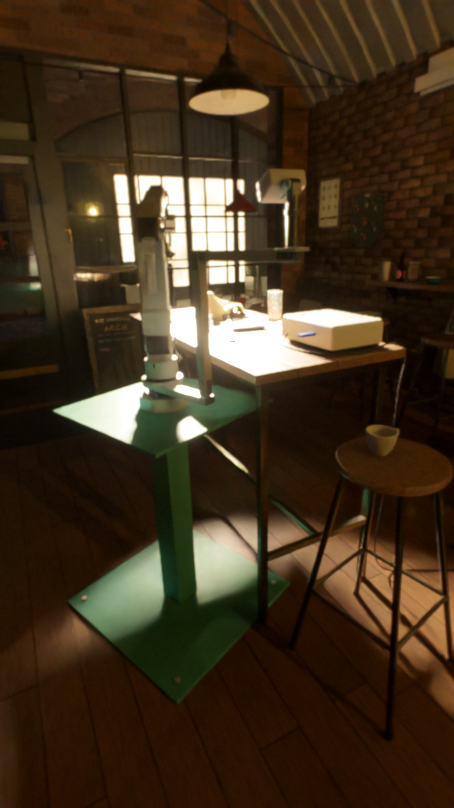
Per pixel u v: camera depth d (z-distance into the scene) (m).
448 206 3.188
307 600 1.432
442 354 3.322
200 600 1.723
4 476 2.742
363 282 4.079
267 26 3.821
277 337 1.703
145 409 1.428
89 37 3.337
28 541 2.124
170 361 1.395
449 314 3.337
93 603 1.725
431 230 3.346
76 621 1.661
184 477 1.572
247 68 3.934
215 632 1.579
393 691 1.210
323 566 1.901
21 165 3.406
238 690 1.386
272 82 4.073
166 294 1.324
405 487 1.092
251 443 3.087
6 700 1.379
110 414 1.415
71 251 3.745
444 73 2.957
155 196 1.393
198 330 1.216
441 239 3.285
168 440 1.213
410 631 1.252
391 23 3.127
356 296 4.187
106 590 1.788
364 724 1.279
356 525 1.704
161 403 1.400
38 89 3.291
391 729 1.229
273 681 1.411
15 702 1.372
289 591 1.772
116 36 3.414
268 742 1.240
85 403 1.522
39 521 2.278
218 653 1.498
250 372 1.255
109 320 3.640
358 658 1.480
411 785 1.135
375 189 3.754
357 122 3.806
